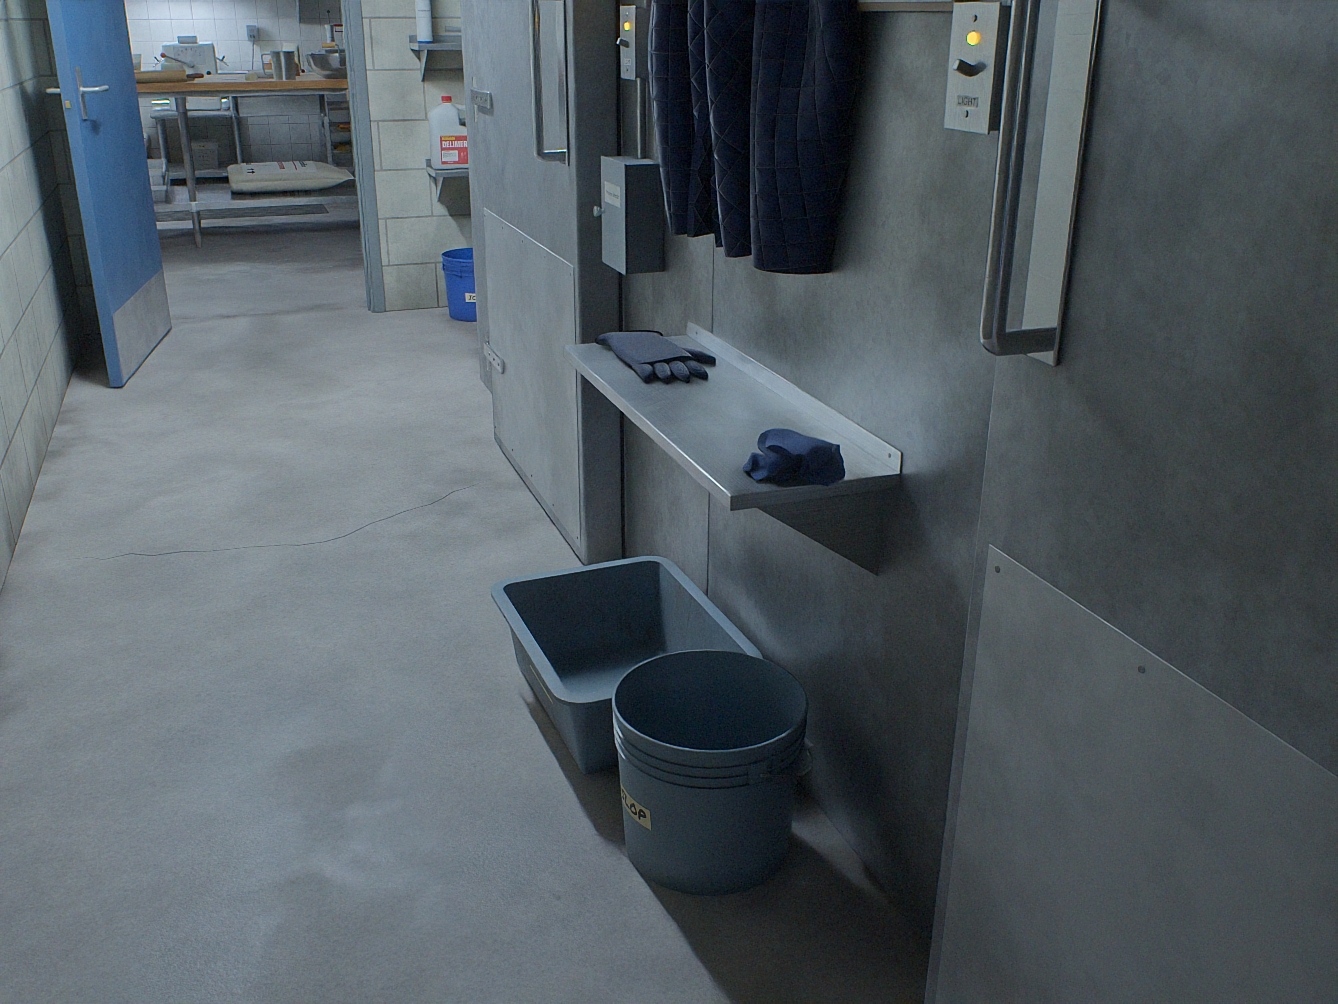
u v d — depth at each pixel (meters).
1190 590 0.998
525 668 2.365
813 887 1.840
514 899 1.810
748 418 1.845
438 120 4.995
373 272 5.267
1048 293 1.113
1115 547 1.080
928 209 1.485
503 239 3.235
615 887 1.837
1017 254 1.159
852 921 1.771
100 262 4.075
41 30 4.516
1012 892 1.304
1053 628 1.178
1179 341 0.974
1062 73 1.055
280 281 5.950
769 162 1.672
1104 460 1.079
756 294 2.001
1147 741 1.068
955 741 1.381
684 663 1.974
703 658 1.977
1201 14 0.907
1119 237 1.023
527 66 2.783
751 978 1.664
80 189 3.978
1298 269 0.855
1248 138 0.881
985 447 1.436
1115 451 1.063
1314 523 0.870
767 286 1.956
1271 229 0.872
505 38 2.946
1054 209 1.089
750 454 1.624
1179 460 0.991
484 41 3.162
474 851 1.913
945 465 1.524
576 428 2.772
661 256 2.393
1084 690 1.144
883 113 1.554
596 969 1.677
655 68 1.917
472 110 3.914
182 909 1.780
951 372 1.484
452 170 5.056
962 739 1.366
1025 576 1.210
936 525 1.563
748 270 2.019
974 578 1.302
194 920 1.758
